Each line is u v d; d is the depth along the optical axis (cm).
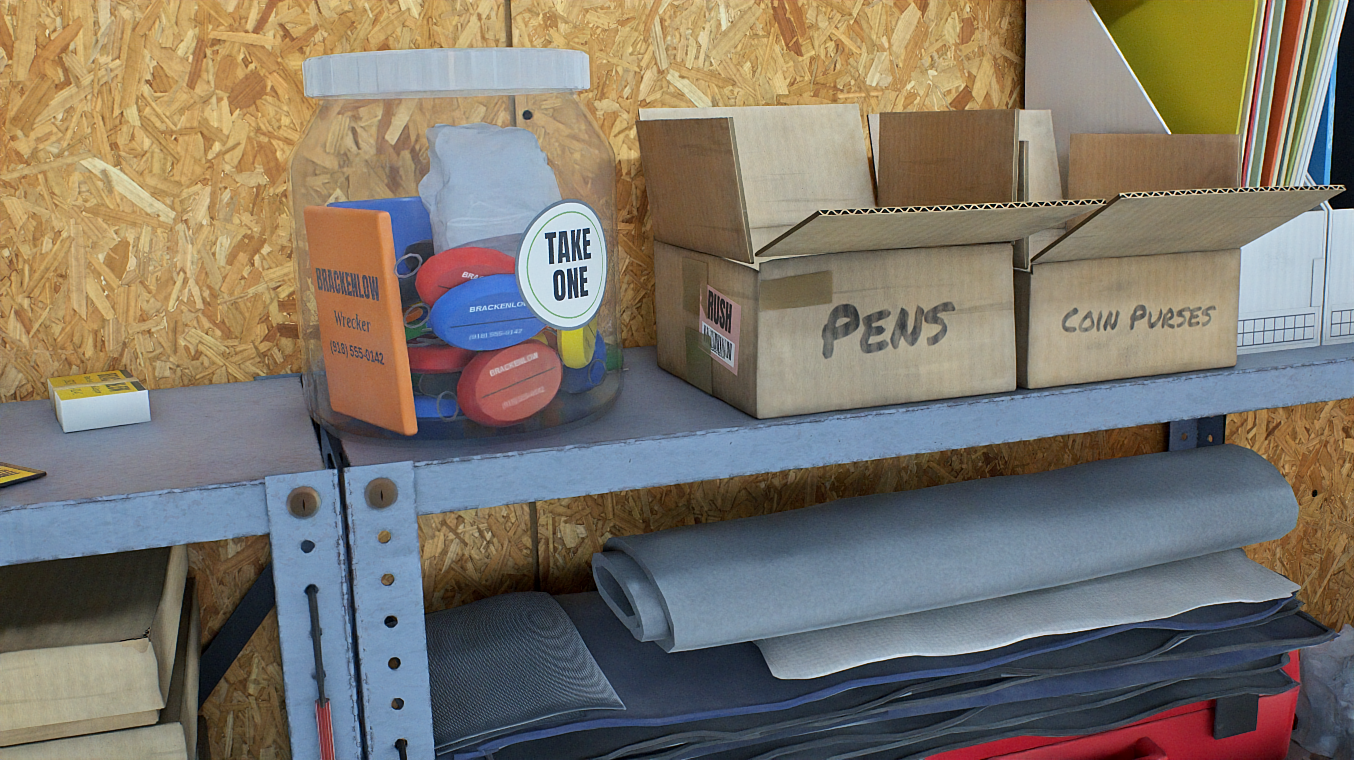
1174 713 104.3
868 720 85.0
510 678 82.1
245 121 91.4
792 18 103.7
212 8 89.4
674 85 101.4
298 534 67.1
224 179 91.6
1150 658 91.3
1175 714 104.3
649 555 86.0
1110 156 97.8
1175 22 96.9
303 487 66.6
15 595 73.9
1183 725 104.9
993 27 109.8
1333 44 88.9
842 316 76.8
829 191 96.3
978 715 90.1
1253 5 89.4
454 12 94.9
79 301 89.7
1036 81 108.1
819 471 111.3
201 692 96.0
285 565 67.1
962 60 109.4
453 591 102.3
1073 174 102.4
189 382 93.1
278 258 93.7
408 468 68.4
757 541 88.6
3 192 87.0
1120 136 96.5
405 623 69.8
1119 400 83.5
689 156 80.4
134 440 75.6
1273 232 91.0
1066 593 93.8
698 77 101.9
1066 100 104.4
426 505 69.5
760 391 75.9
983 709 87.9
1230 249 85.6
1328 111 92.5
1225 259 85.6
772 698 82.7
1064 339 82.3
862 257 76.7
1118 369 84.1
